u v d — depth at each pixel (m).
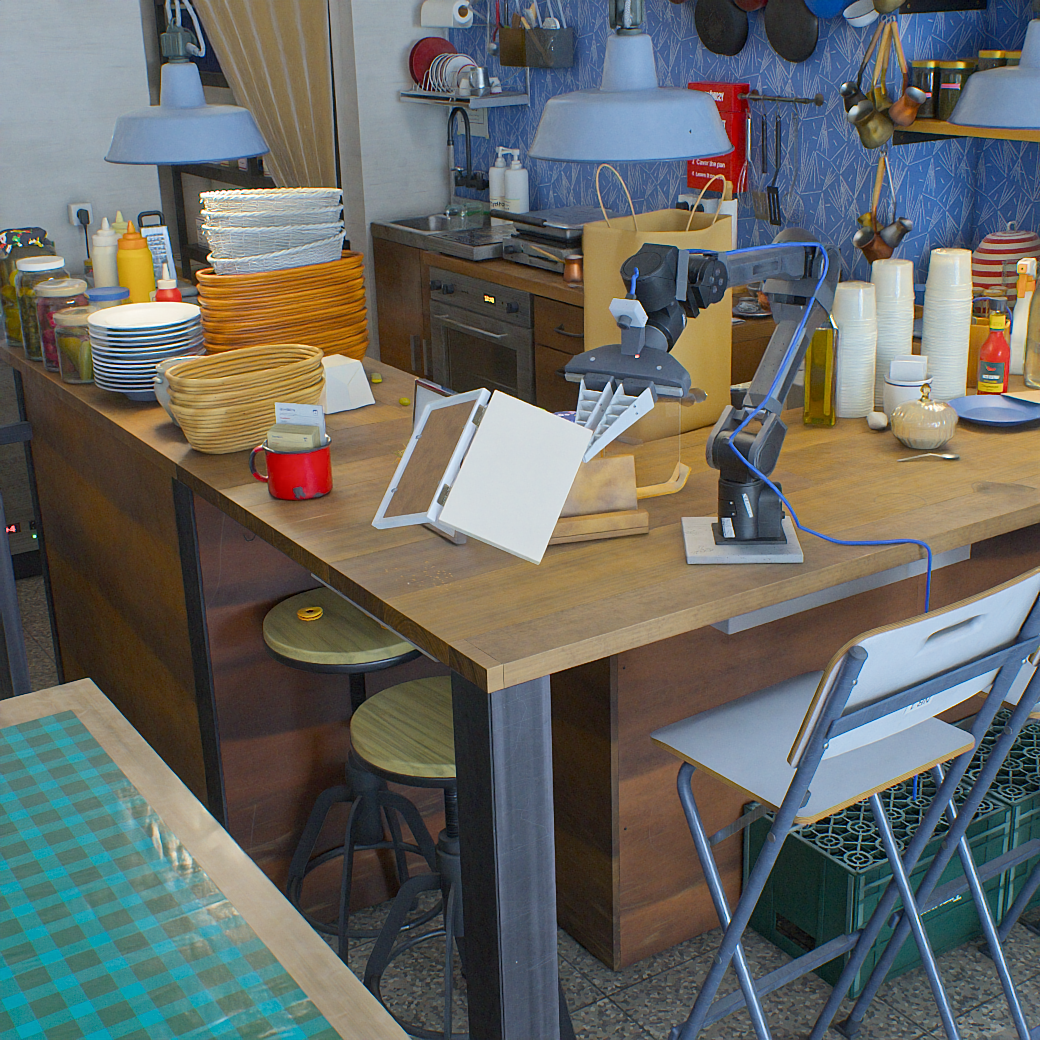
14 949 1.698
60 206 5.014
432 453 1.806
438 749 2.296
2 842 1.913
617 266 2.842
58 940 1.712
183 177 8.160
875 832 2.796
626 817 2.739
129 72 5.018
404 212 5.704
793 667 2.872
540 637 1.882
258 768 2.825
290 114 5.467
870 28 3.859
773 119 4.226
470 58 5.343
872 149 3.938
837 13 3.843
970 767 3.041
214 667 2.717
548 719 1.874
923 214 4.008
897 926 2.476
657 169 4.708
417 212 5.734
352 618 2.636
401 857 2.983
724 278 1.939
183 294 4.805
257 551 2.702
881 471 2.454
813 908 2.773
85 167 5.024
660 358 1.836
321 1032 1.547
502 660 1.823
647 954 2.867
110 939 1.710
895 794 2.914
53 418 3.282
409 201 5.703
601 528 2.197
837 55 3.974
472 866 1.947
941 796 2.201
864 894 2.676
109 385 2.971
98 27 4.927
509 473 1.744
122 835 1.920
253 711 2.786
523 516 1.730
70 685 2.341
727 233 2.922
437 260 4.880
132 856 1.872
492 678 1.809
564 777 2.835
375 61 5.478
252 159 6.617
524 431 1.763
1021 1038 2.330
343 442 2.705
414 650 2.555
